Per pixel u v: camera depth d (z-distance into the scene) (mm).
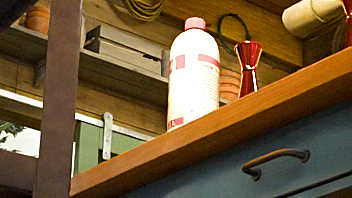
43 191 1422
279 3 5533
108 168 1775
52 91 1484
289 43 5646
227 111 1555
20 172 1416
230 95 5034
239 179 1578
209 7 5343
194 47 1748
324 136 1456
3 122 4792
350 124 1422
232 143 1605
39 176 1426
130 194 1813
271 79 5534
